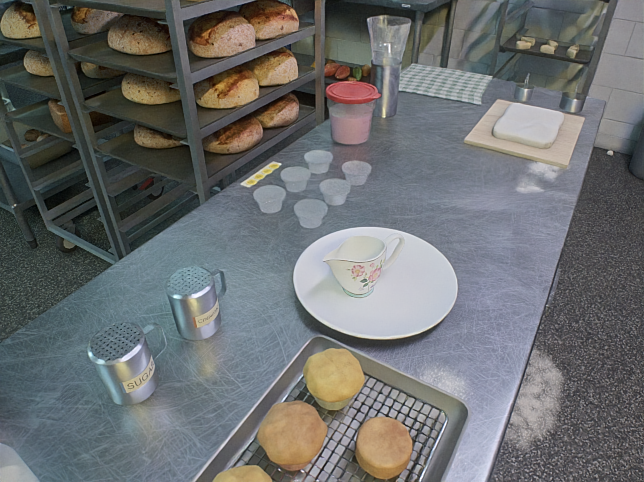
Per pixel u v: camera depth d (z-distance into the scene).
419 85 1.568
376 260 0.707
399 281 0.786
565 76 3.023
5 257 2.169
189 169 1.448
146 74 1.204
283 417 0.506
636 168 2.800
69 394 0.617
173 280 0.665
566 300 1.971
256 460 0.548
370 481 0.529
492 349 0.685
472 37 3.201
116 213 1.692
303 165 1.122
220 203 0.989
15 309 1.903
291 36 1.482
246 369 0.654
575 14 2.809
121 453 0.553
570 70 2.988
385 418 0.540
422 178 1.078
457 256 0.855
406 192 1.029
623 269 2.133
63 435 0.570
